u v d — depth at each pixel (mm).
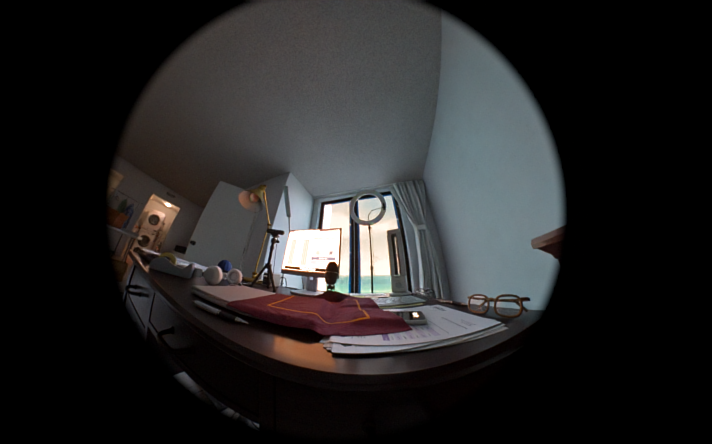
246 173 2053
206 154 1554
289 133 1423
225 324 124
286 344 120
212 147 1458
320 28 490
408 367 74
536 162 227
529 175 280
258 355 87
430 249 1445
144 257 219
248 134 1374
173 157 1444
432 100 909
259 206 687
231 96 901
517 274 354
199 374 75
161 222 3023
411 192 1888
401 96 955
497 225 548
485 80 323
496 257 545
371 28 471
